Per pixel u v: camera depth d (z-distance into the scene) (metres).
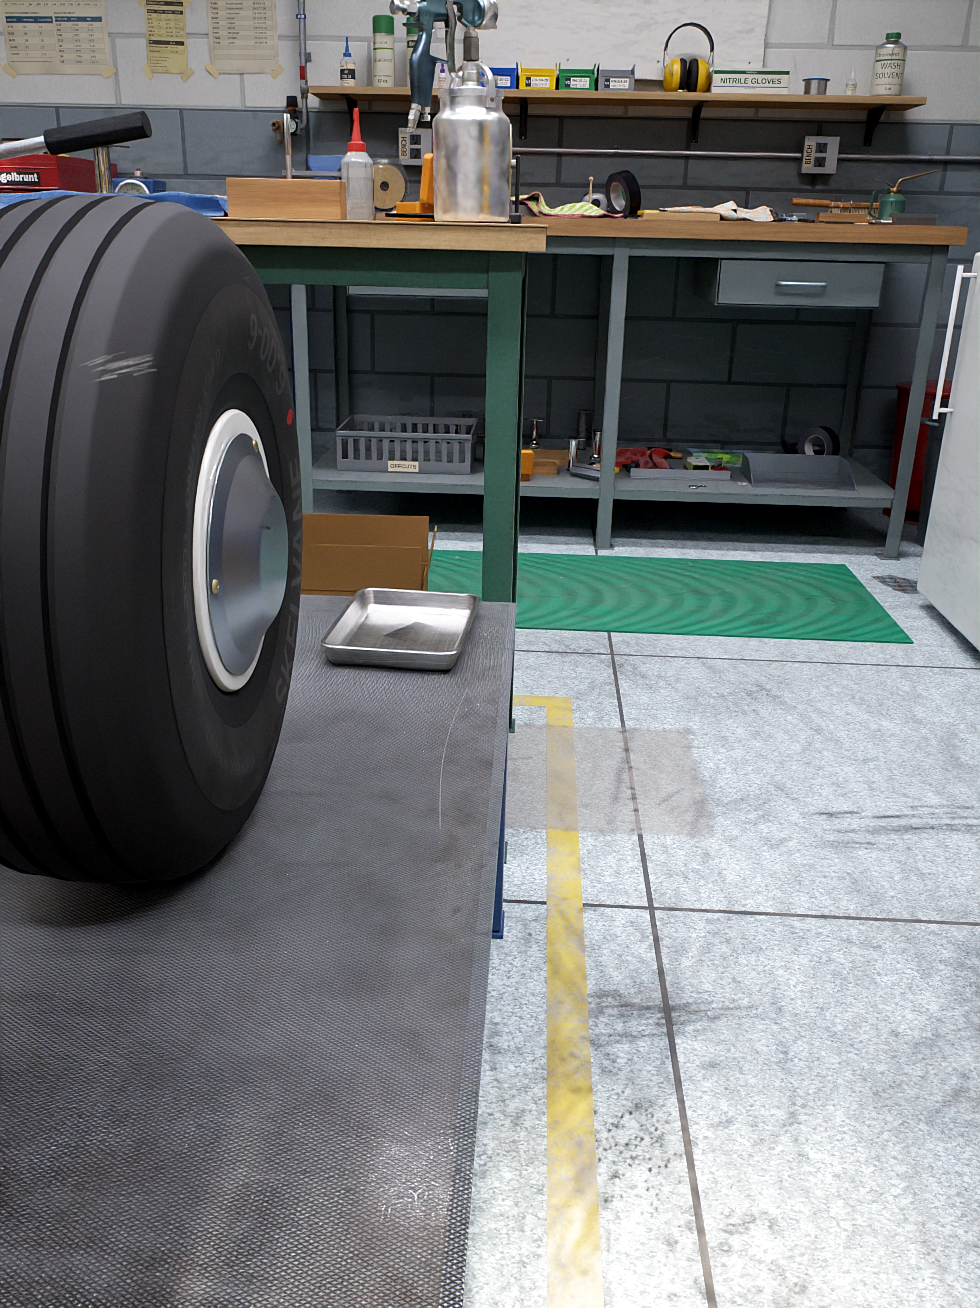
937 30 3.258
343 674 1.105
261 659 0.806
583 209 2.992
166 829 0.625
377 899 0.740
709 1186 1.073
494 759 0.937
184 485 0.584
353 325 3.656
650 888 1.555
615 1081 1.203
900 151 3.380
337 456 3.250
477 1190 1.063
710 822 1.732
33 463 0.519
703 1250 1.005
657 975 1.375
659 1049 1.251
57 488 0.518
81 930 0.700
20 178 3.074
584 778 1.861
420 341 3.662
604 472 3.104
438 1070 0.592
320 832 0.819
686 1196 1.062
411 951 0.688
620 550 3.180
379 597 1.287
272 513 0.720
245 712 0.758
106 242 0.581
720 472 3.272
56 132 1.072
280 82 3.401
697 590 2.824
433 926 0.713
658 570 2.982
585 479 3.231
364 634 1.208
